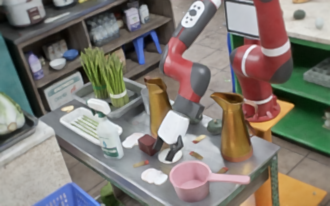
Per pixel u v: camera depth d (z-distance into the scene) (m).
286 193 2.472
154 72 4.021
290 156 2.751
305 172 2.610
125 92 2.034
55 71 3.432
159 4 4.017
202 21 1.588
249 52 1.828
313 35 2.265
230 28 1.963
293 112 2.970
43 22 3.221
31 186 1.722
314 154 2.730
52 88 3.419
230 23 1.948
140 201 1.577
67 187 1.731
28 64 3.474
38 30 3.099
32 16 3.118
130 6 3.986
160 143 1.620
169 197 1.502
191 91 1.502
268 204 2.394
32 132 1.689
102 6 3.419
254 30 1.864
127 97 2.067
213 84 3.659
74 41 3.595
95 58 2.019
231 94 1.538
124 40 3.726
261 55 1.781
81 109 2.042
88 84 2.204
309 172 2.604
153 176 1.592
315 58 2.880
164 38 4.211
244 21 1.881
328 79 2.531
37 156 1.700
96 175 2.912
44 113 3.346
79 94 2.177
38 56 3.544
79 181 2.889
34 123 1.683
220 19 4.820
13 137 1.622
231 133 1.541
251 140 1.689
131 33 3.832
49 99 3.427
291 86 2.642
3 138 1.701
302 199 2.415
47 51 3.552
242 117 1.528
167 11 3.982
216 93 1.551
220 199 1.455
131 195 1.614
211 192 1.489
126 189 1.585
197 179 1.542
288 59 1.711
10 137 1.699
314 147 2.655
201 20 1.585
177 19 5.034
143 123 1.913
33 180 1.720
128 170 1.660
